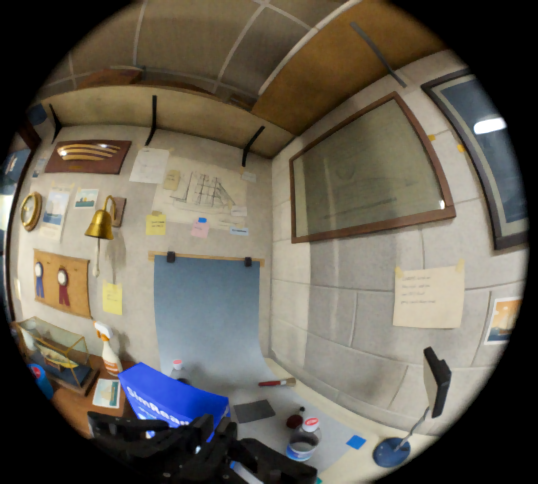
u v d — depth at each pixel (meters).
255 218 0.829
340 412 0.257
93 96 0.213
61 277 0.267
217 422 0.110
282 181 0.823
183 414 0.106
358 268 0.411
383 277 0.336
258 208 0.848
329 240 0.524
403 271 0.286
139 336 0.448
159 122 0.547
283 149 0.841
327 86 0.390
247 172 0.838
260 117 0.603
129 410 0.162
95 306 0.364
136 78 0.324
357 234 0.428
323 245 0.546
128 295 0.464
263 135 0.724
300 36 0.326
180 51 0.366
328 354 0.432
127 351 0.396
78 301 0.309
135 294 0.481
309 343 0.521
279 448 0.149
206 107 0.519
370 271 0.375
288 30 0.297
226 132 0.696
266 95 0.474
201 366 0.500
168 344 0.486
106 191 0.449
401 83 0.204
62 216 0.302
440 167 0.182
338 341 0.414
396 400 0.158
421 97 0.167
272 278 0.815
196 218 0.667
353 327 0.385
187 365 0.476
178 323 0.532
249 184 0.839
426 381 0.091
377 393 0.222
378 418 0.161
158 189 0.586
